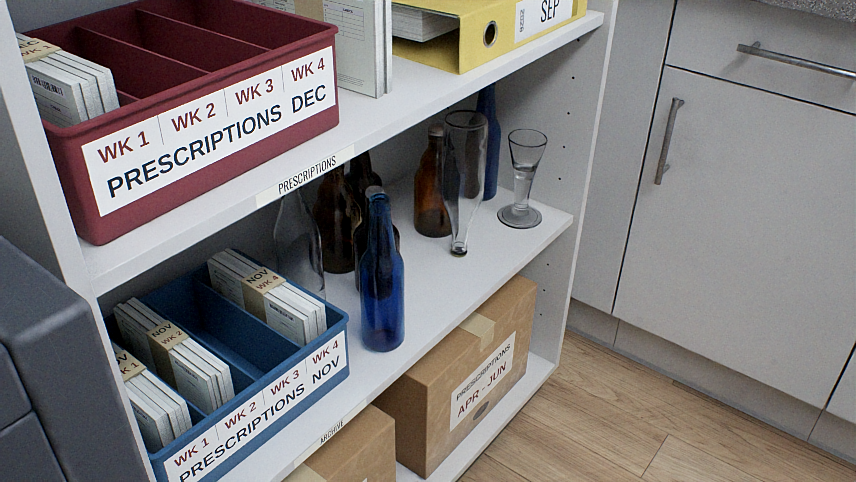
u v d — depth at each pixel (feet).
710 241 4.387
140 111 1.811
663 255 4.644
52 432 1.216
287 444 2.857
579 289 5.221
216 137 2.044
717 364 5.017
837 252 3.921
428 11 2.822
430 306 3.575
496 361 4.359
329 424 2.946
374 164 4.343
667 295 4.764
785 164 3.888
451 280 3.750
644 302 4.908
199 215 1.999
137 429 2.008
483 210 4.315
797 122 3.748
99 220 1.827
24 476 1.197
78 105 1.743
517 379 4.789
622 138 4.448
